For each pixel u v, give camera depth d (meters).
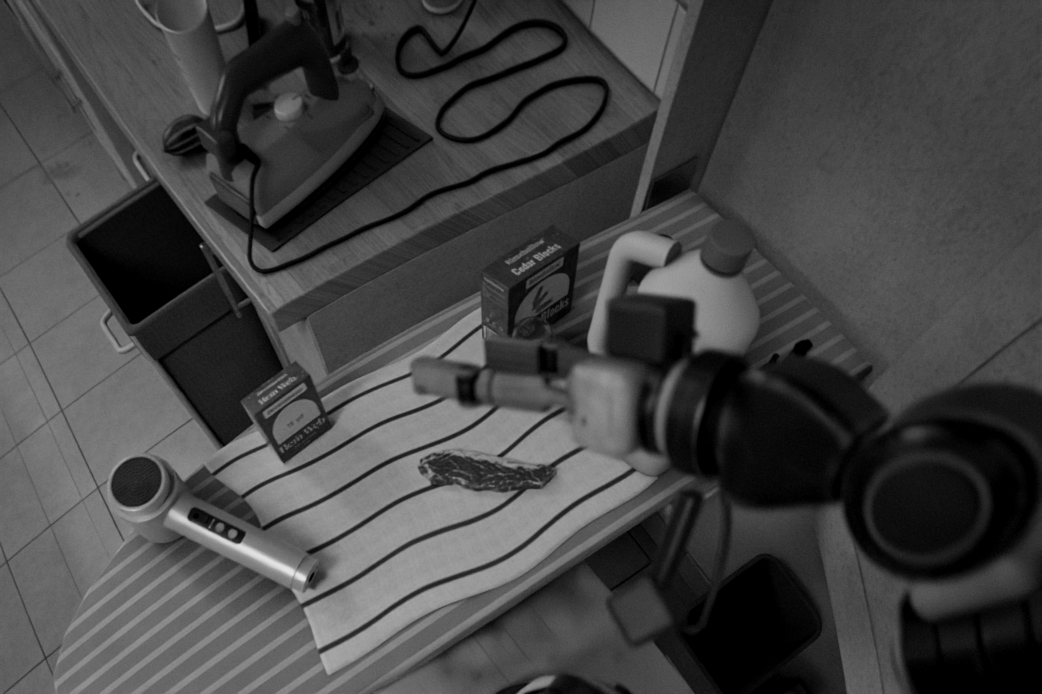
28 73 1.997
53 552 1.639
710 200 0.692
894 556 0.142
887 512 0.135
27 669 1.586
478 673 0.669
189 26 0.667
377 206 0.665
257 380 1.223
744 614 1.269
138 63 0.741
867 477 0.138
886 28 0.477
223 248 0.671
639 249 0.375
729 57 0.546
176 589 0.601
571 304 0.611
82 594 1.609
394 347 0.630
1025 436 0.111
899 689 0.551
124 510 0.513
